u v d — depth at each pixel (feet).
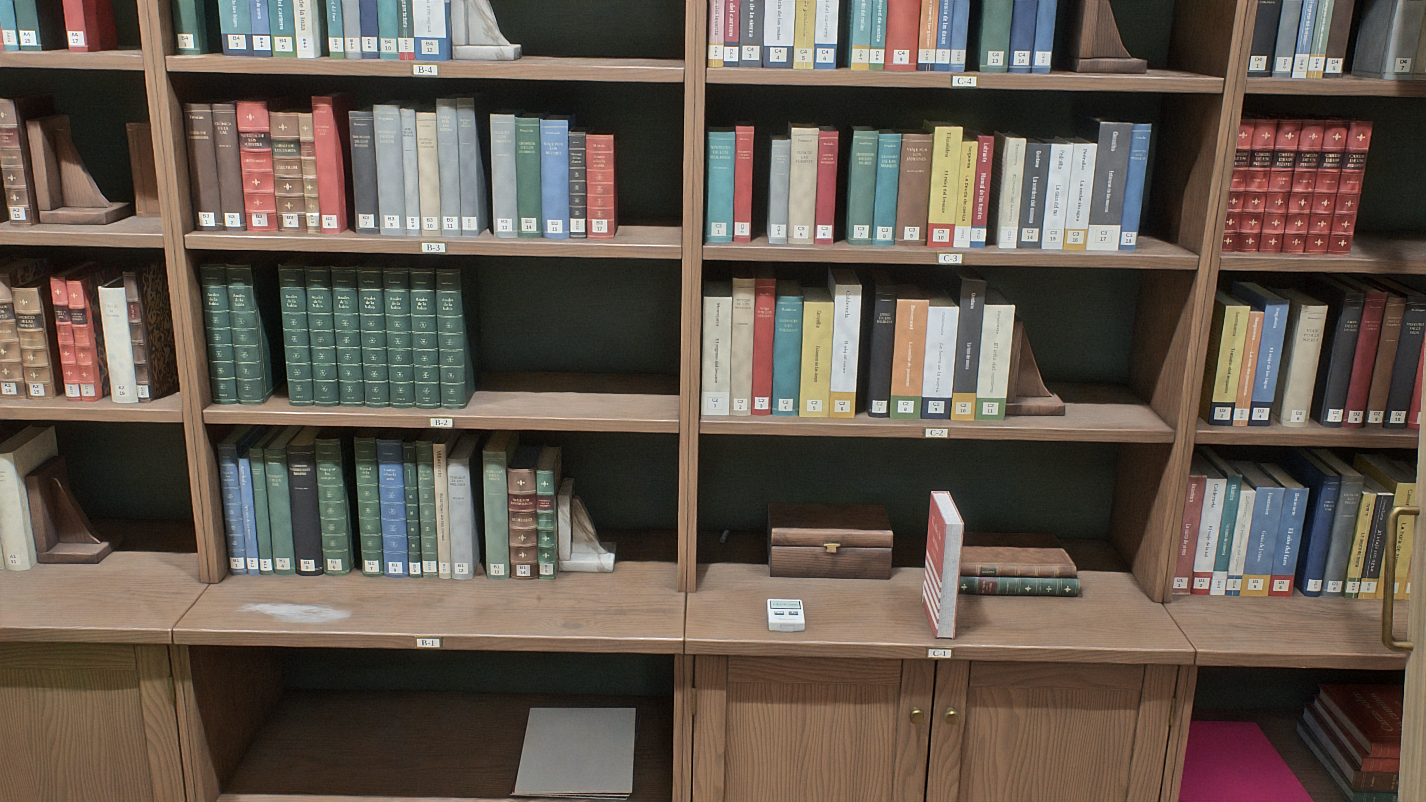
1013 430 7.179
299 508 7.459
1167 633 7.124
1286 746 8.281
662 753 8.053
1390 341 7.119
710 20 6.628
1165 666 7.049
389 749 8.038
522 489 7.416
